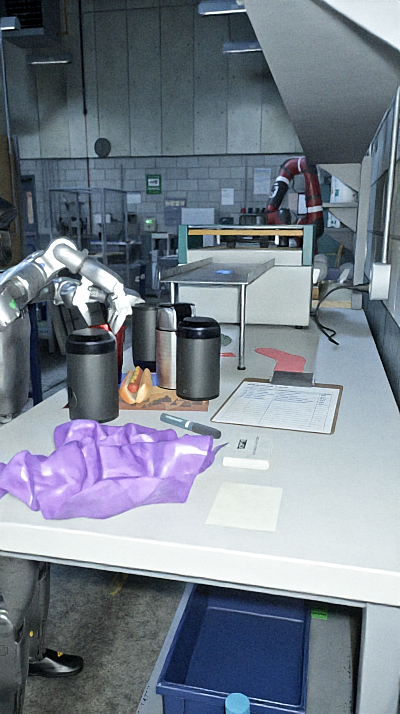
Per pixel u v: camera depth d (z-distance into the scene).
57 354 5.516
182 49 9.931
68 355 1.020
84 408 1.027
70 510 0.686
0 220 1.183
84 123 10.612
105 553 0.678
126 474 0.729
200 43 9.843
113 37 10.141
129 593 1.973
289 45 0.768
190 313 1.217
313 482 0.809
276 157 10.035
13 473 0.721
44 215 11.227
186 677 1.351
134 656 1.690
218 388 1.192
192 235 2.050
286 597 1.535
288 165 3.624
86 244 11.201
